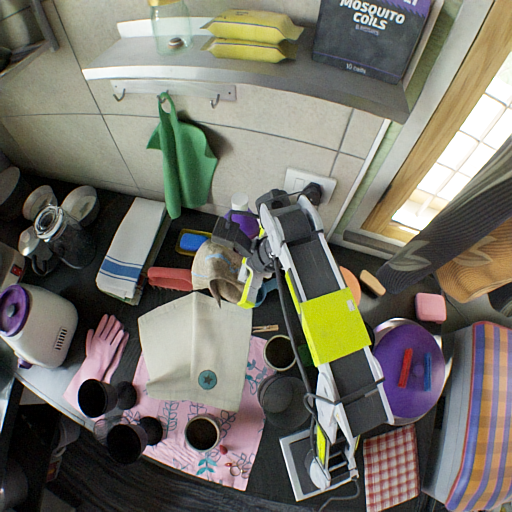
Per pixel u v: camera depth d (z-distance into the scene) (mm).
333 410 258
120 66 290
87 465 1086
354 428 236
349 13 218
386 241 694
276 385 623
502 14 160
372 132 413
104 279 634
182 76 294
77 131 605
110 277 642
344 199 596
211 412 592
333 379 260
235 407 597
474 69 244
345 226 701
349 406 247
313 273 318
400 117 261
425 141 389
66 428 1043
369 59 261
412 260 497
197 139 542
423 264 476
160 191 791
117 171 747
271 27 235
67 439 1028
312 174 550
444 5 194
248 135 508
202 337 658
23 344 473
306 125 447
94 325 671
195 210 840
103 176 794
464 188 332
